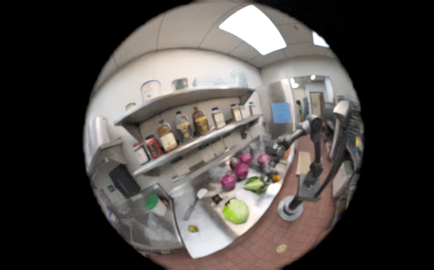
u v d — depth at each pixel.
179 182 0.704
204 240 0.203
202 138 0.531
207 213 0.440
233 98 1.030
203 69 0.698
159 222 0.269
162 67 0.410
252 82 1.292
